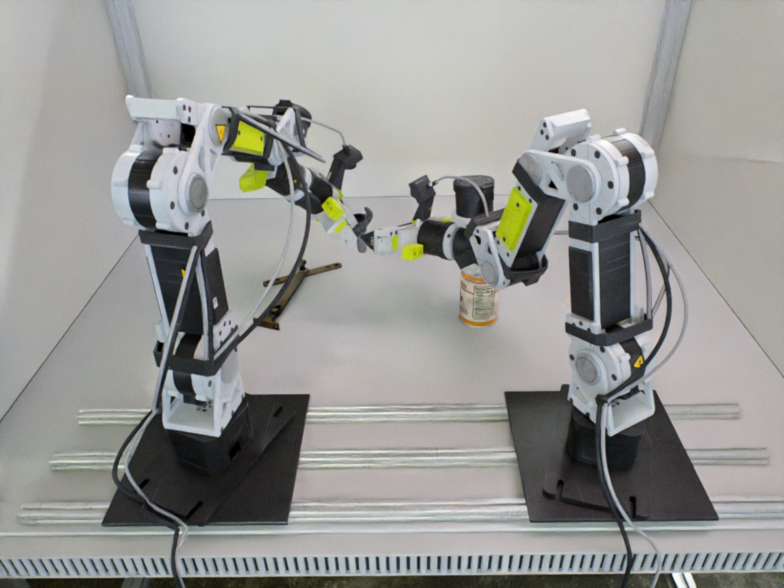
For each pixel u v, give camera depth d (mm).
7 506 808
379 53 1381
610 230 693
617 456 783
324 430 910
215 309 722
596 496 761
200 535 771
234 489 788
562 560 757
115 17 1303
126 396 978
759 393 958
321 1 1322
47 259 1067
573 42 1368
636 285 1216
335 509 771
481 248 881
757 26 1048
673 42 1338
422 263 1300
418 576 1544
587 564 757
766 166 1028
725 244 1164
